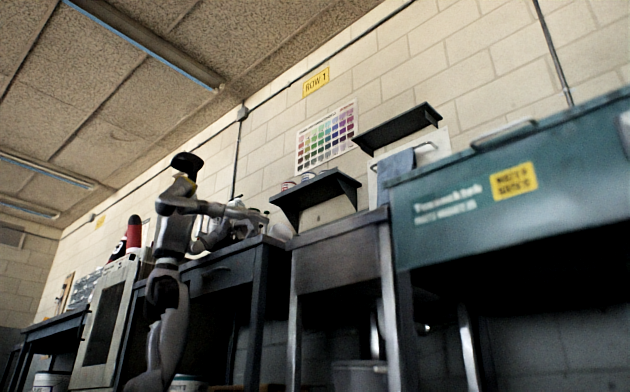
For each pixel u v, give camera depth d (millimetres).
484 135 1034
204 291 1692
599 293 1318
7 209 5481
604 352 1256
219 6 2714
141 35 2859
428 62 2198
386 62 2433
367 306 1636
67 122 3819
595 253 990
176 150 4177
